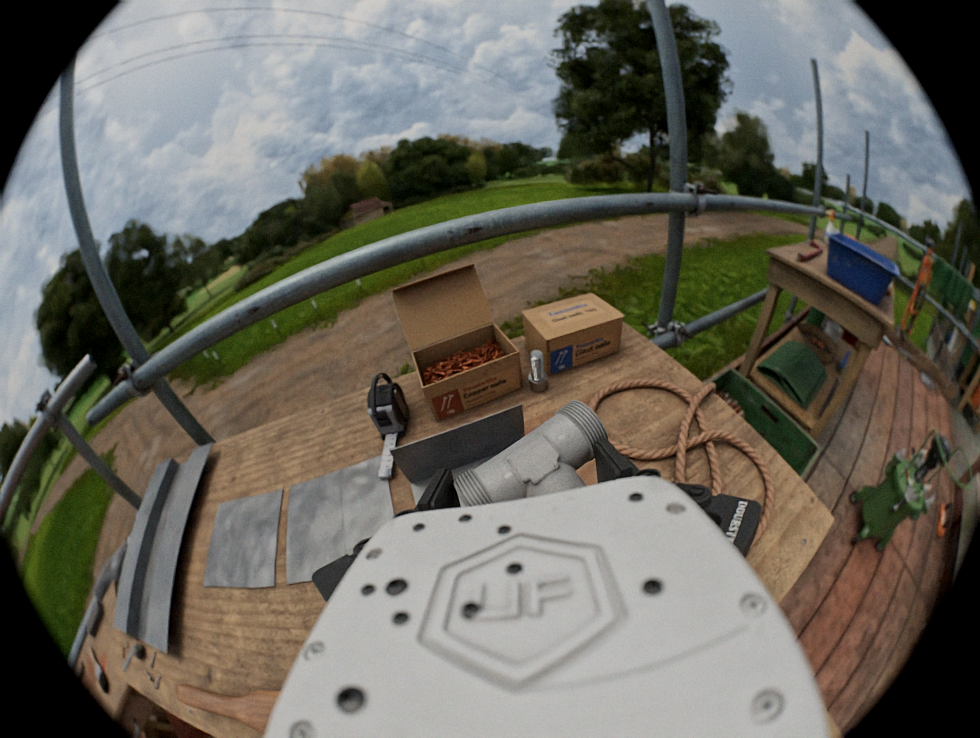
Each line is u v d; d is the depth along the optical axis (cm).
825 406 71.2
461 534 7.0
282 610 20.9
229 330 37.5
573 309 48.2
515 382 44.9
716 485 25.1
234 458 42.1
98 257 19.1
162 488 33.2
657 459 31.3
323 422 47.1
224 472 39.3
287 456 41.5
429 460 33.6
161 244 1781.4
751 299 87.6
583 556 5.1
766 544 18.0
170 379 959.3
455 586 5.1
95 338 1181.6
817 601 32.7
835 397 55.3
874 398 75.5
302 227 4529.9
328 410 49.6
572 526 6.3
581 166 2761.4
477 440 34.2
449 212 2799.9
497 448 36.3
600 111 1597.5
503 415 33.1
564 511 7.1
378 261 41.6
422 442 31.4
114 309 26.0
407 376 53.7
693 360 486.8
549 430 14.9
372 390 37.9
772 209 62.4
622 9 870.8
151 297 1773.5
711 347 507.7
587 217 48.4
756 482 24.1
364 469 37.7
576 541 5.7
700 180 2432.4
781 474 23.2
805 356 93.6
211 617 17.2
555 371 47.0
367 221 4800.0
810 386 83.3
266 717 7.3
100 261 20.0
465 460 35.7
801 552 14.9
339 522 31.1
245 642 16.0
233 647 14.8
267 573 24.5
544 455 13.9
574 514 6.8
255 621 18.8
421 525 7.6
